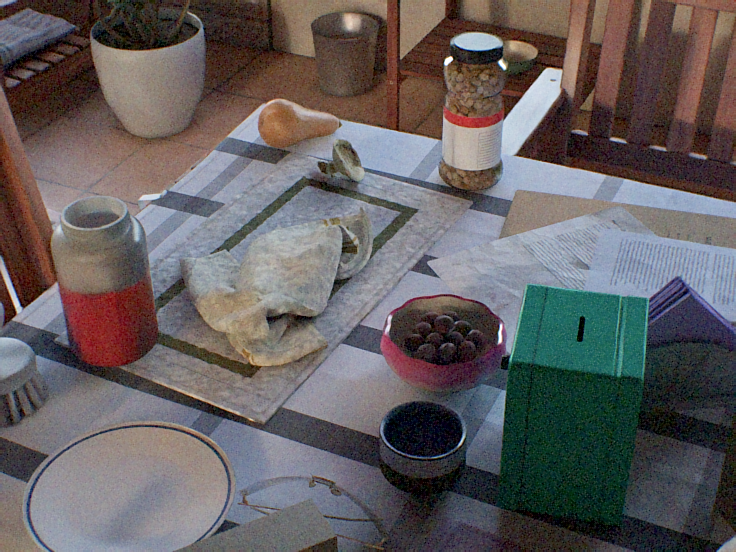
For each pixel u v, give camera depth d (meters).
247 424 1.220
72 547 1.074
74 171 3.207
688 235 1.485
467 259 1.452
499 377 1.275
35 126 4.026
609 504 1.082
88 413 1.236
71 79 3.528
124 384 1.273
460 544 1.081
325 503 1.129
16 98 3.350
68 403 1.249
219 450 1.167
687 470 1.159
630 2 2.071
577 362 1.022
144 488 1.139
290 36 3.767
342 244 1.439
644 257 1.446
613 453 1.047
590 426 1.036
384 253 1.462
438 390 1.218
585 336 1.051
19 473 1.166
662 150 2.133
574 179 1.604
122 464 1.166
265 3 3.731
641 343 1.041
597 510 1.092
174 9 3.368
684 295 1.177
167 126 3.317
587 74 3.130
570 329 1.059
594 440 1.044
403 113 3.456
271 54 3.792
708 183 2.118
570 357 1.027
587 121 3.404
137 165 3.229
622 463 1.051
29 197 1.735
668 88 3.314
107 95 3.274
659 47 2.077
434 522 1.108
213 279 1.400
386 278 1.419
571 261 1.443
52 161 3.252
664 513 1.114
